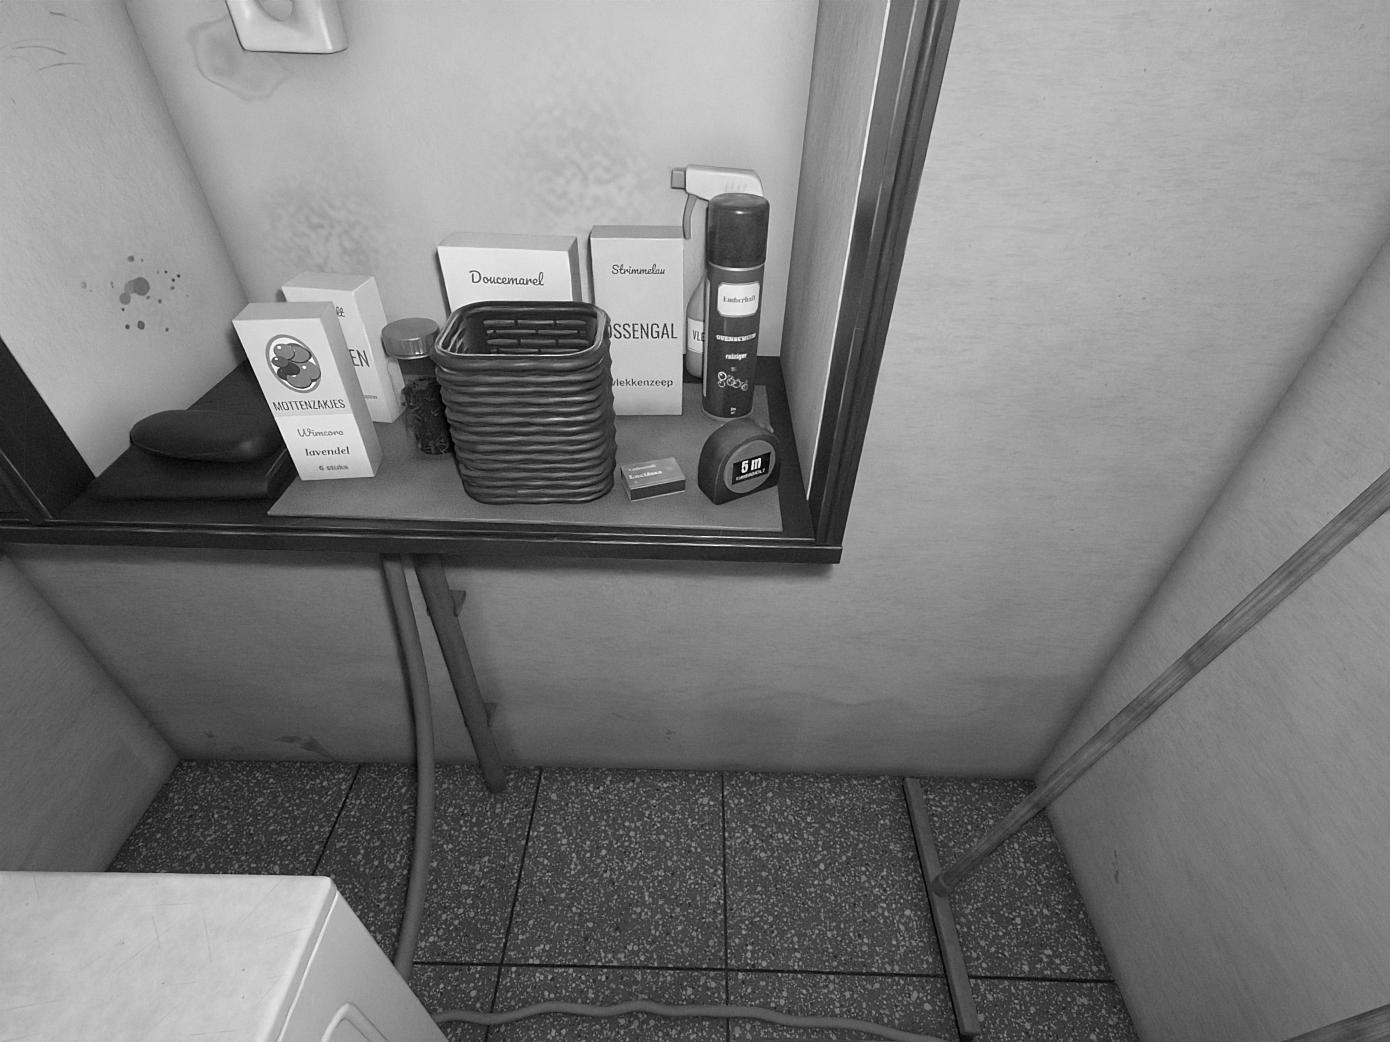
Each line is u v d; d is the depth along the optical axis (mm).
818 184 602
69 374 588
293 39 616
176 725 1410
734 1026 1134
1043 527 1033
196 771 1468
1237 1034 938
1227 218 748
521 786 1454
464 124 693
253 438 594
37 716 1166
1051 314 820
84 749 1258
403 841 1359
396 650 1245
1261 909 902
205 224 744
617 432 697
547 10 633
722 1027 1133
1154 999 1100
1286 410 881
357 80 671
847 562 1087
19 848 1143
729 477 585
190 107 689
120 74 633
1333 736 807
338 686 1318
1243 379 871
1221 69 662
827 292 546
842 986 1181
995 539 1050
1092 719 1281
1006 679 1271
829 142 555
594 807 1421
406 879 1304
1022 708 1327
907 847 1369
